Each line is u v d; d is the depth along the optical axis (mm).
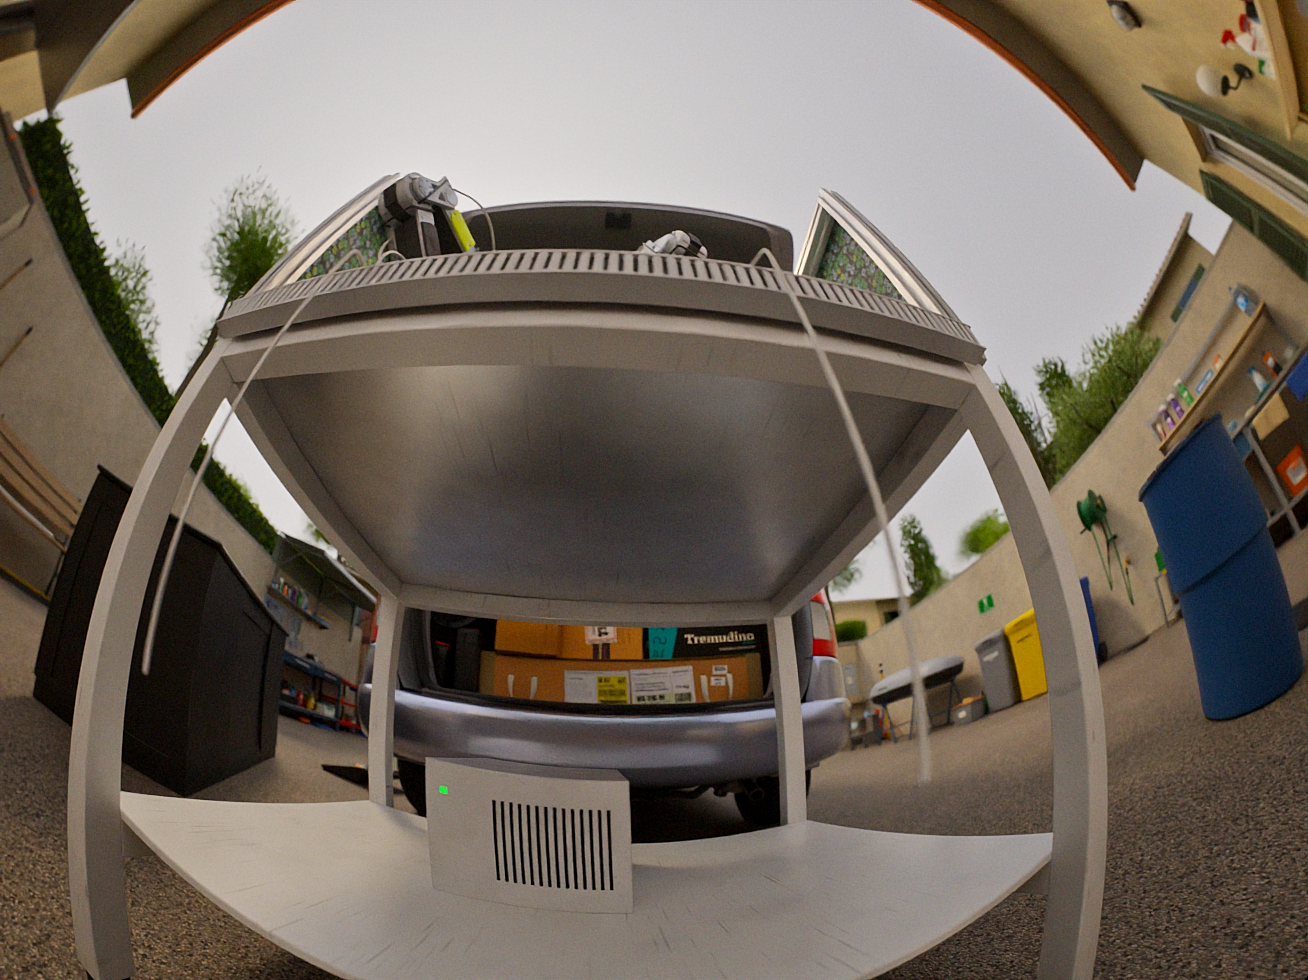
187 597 551
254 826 184
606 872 318
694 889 357
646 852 576
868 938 133
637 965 156
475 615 971
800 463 596
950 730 2999
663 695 1386
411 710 965
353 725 4378
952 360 417
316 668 3770
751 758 987
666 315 376
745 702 1181
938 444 490
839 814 1294
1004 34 752
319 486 598
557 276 338
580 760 940
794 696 892
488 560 824
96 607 100
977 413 400
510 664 1404
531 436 539
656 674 1433
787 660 947
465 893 264
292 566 4217
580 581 902
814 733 1061
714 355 386
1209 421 252
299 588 4217
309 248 470
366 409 481
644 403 500
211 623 625
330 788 1073
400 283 322
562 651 1573
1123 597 1716
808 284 379
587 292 352
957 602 4389
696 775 957
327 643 4820
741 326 380
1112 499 2046
